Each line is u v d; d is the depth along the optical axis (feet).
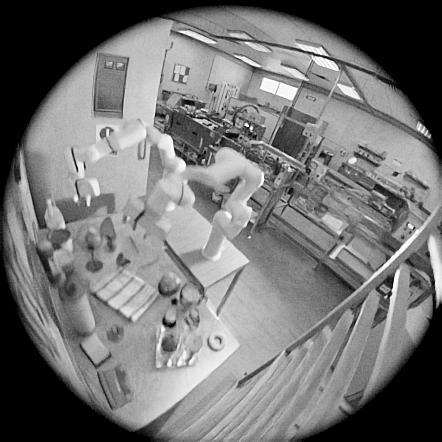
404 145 18.687
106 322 2.238
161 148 3.524
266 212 9.068
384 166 20.743
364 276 7.980
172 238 4.028
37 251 1.438
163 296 2.769
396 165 19.835
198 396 4.097
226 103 29.429
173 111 13.406
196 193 11.280
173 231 4.202
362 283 7.766
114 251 3.081
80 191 2.839
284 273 8.311
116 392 1.707
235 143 10.513
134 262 3.050
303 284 8.141
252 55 20.112
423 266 6.008
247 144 9.209
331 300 7.891
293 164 8.286
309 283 8.304
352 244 12.600
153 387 1.886
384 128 19.629
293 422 1.130
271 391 1.956
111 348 2.040
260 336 5.768
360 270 8.248
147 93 4.703
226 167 2.536
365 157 21.287
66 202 5.124
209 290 6.500
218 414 2.996
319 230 12.577
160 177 11.432
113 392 1.695
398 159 19.526
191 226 4.523
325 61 11.473
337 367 1.149
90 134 4.484
